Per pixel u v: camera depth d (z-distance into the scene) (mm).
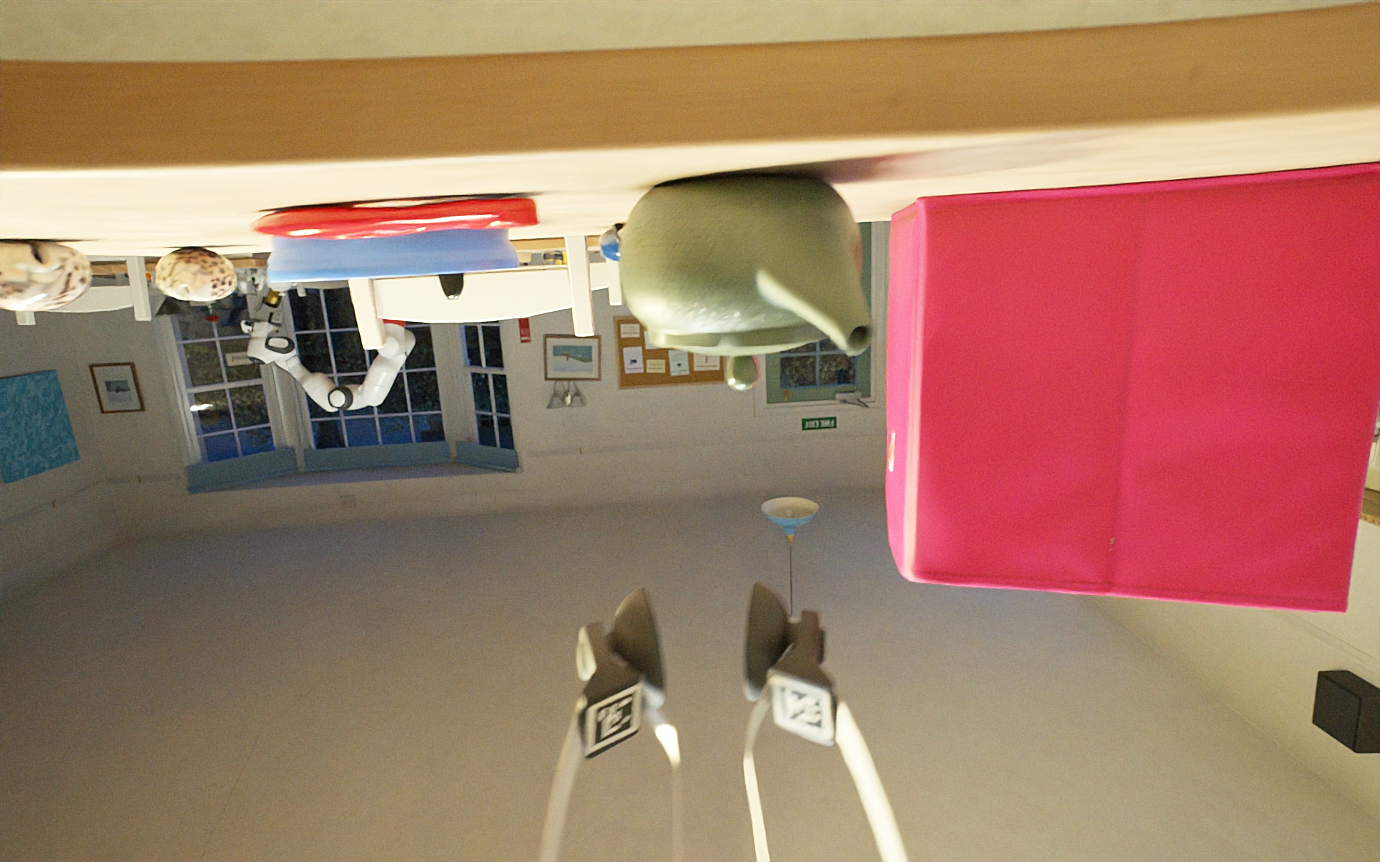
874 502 5435
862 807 2503
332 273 445
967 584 500
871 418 5764
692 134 199
